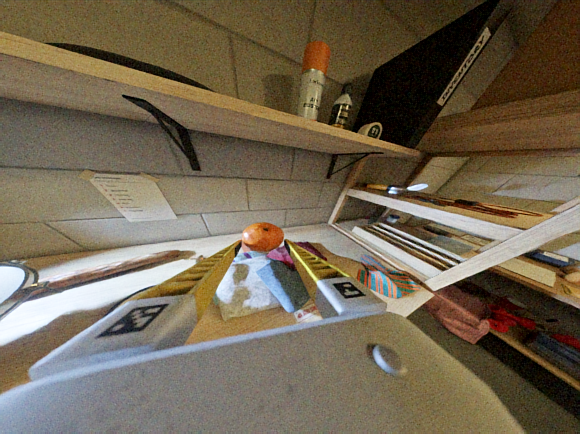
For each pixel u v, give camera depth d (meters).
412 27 0.381
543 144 0.462
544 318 0.898
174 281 0.069
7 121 0.251
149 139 0.336
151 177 0.387
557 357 0.653
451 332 0.911
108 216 0.414
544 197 0.833
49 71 0.129
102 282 0.358
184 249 0.514
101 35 0.231
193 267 0.083
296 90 0.379
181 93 0.156
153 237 0.517
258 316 0.317
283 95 0.376
